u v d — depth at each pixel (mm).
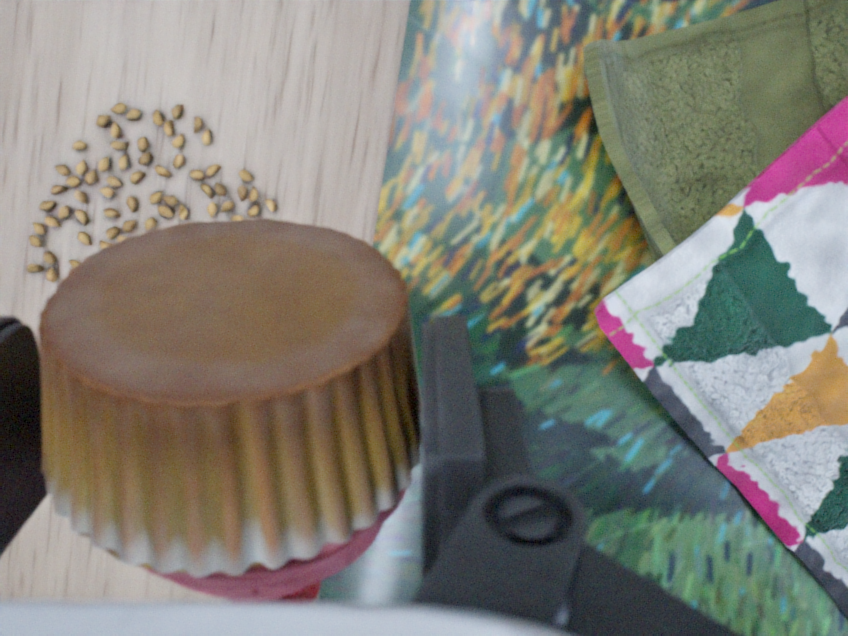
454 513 77
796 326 176
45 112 190
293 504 92
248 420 85
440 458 73
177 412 83
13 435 105
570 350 206
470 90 195
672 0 195
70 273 107
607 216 201
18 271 195
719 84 192
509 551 64
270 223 127
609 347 206
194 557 91
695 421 196
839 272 172
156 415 83
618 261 203
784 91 186
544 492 73
